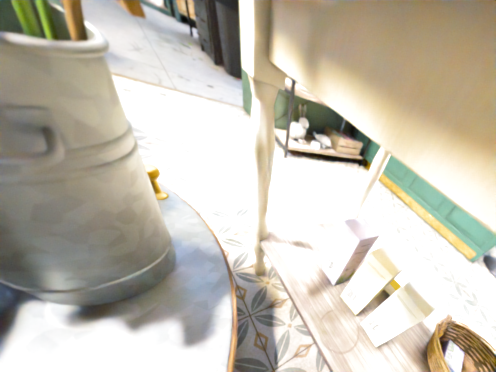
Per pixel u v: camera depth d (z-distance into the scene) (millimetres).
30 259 184
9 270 187
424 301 359
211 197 889
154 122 1114
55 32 161
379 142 175
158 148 974
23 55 118
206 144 1173
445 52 121
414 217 1696
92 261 217
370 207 1482
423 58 131
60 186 161
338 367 409
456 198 139
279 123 1573
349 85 183
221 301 335
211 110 1536
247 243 792
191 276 344
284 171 1330
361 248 453
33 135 135
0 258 174
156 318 284
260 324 602
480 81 112
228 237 776
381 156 627
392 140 164
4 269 186
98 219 196
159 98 1332
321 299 507
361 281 446
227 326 313
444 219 1600
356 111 184
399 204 1766
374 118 172
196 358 271
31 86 126
